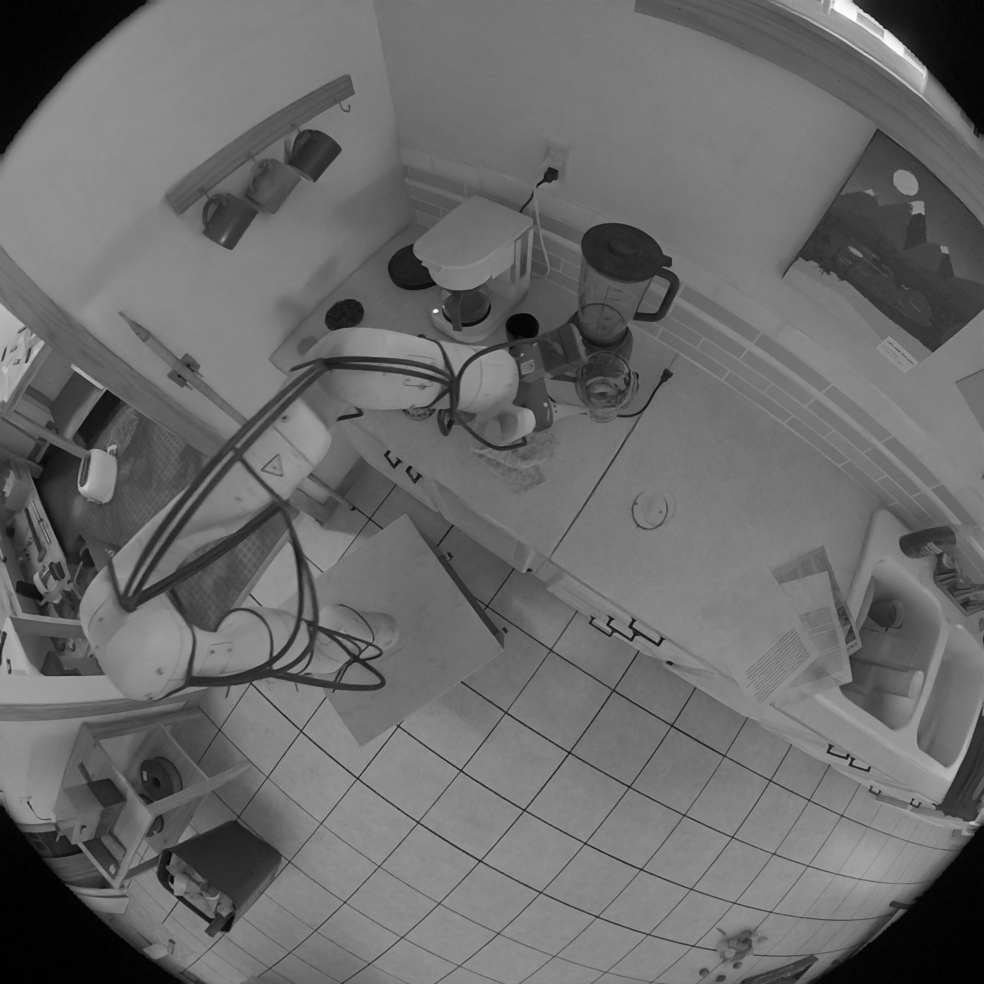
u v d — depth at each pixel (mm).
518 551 1221
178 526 192
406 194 1080
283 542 1789
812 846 1255
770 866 1250
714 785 1428
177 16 249
